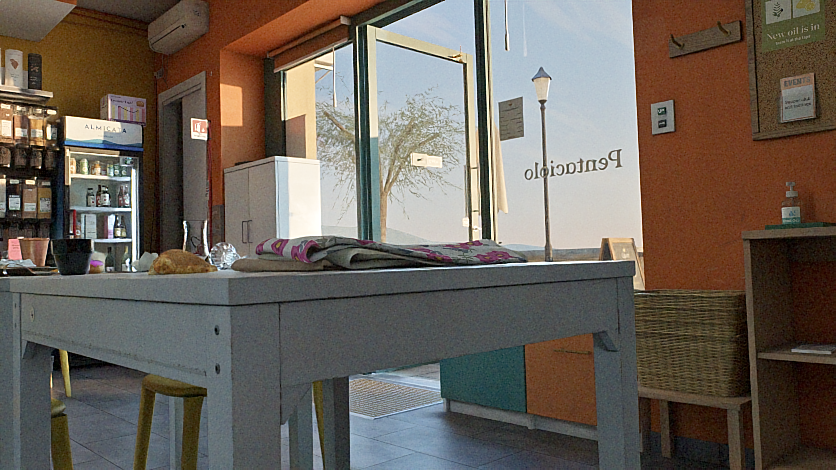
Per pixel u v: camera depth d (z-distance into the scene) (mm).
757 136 2256
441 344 742
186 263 966
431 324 733
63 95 5634
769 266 2056
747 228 2296
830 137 2114
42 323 1012
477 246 945
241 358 572
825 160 2124
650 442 2549
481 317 791
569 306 918
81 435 3037
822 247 2110
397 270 699
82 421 3318
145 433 1934
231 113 5252
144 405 1931
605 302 982
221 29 5197
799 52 2171
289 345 607
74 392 4118
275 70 5269
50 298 981
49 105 5555
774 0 2228
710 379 2099
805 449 2105
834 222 2103
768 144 2249
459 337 763
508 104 3619
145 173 6075
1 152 4820
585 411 2684
